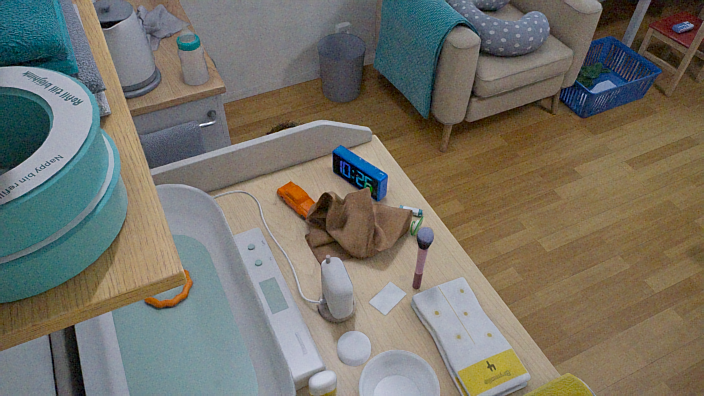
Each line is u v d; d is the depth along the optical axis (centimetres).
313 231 107.2
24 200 35.4
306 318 96.8
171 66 150.6
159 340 88.1
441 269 104.3
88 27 66.8
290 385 77.5
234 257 94.2
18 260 38.1
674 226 230.2
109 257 44.0
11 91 43.0
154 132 141.7
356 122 272.0
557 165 253.7
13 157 47.4
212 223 102.4
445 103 234.5
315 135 119.1
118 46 131.2
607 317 200.5
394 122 272.5
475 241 223.0
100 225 42.5
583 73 293.5
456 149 259.9
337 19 277.1
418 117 275.4
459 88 227.6
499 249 220.5
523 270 213.8
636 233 227.3
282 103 281.1
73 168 37.6
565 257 218.4
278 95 285.5
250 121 271.1
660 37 282.0
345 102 282.5
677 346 193.3
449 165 252.5
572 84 263.1
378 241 103.4
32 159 37.6
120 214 45.4
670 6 354.2
